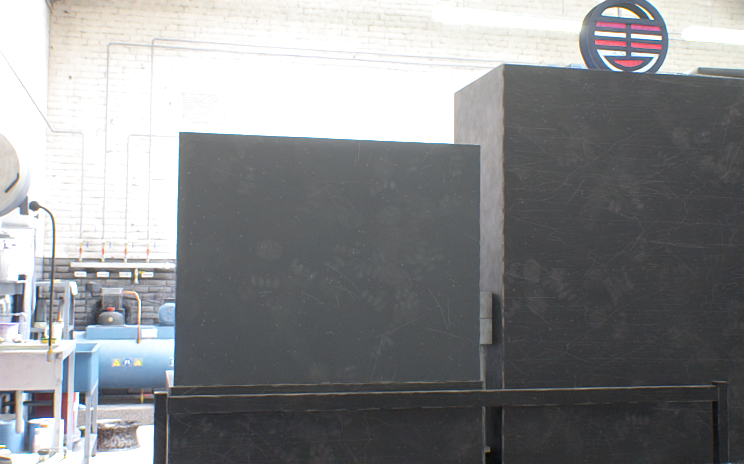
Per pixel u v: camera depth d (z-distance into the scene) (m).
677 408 2.595
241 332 2.333
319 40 9.424
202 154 2.336
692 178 2.647
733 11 10.544
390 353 2.418
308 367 2.367
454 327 2.462
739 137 2.689
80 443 6.328
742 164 2.686
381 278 2.424
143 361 8.224
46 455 4.601
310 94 9.369
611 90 2.604
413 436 2.418
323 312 2.384
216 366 2.314
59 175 8.775
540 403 2.381
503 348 2.488
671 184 2.630
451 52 9.740
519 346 2.499
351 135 9.445
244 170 2.358
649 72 2.781
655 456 2.572
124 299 8.635
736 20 10.549
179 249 2.310
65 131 8.738
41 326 7.520
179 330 2.299
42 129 8.424
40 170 8.340
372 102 9.513
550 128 2.555
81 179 8.756
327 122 9.395
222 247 2.334
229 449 2.309
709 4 10.479
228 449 2.308
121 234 8.872
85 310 8.516
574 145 2.569
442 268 2.463
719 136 2.674
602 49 2.748
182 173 2.322
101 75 8.911
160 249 8.946
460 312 2.468
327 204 2.402
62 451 5.598
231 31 9.222
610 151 2.593
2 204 3.904
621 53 2.763
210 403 2.192
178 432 2.283
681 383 2.603
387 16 9.602
